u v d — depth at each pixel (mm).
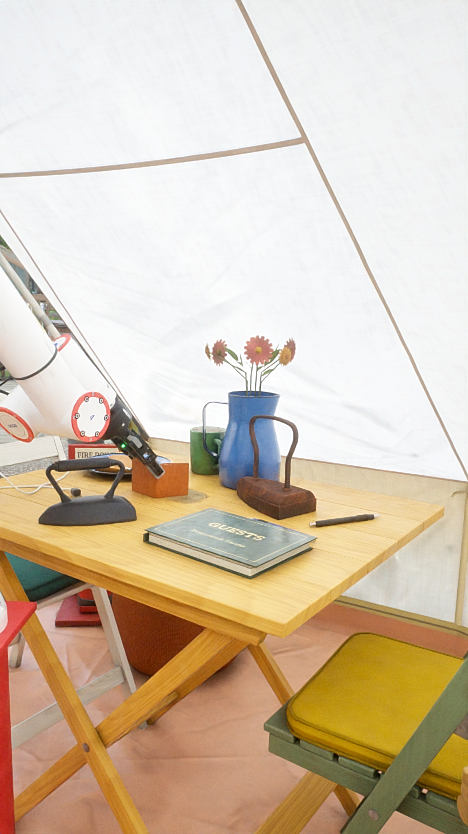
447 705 755
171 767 1508
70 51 1076
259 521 1056
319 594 838
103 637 2103
